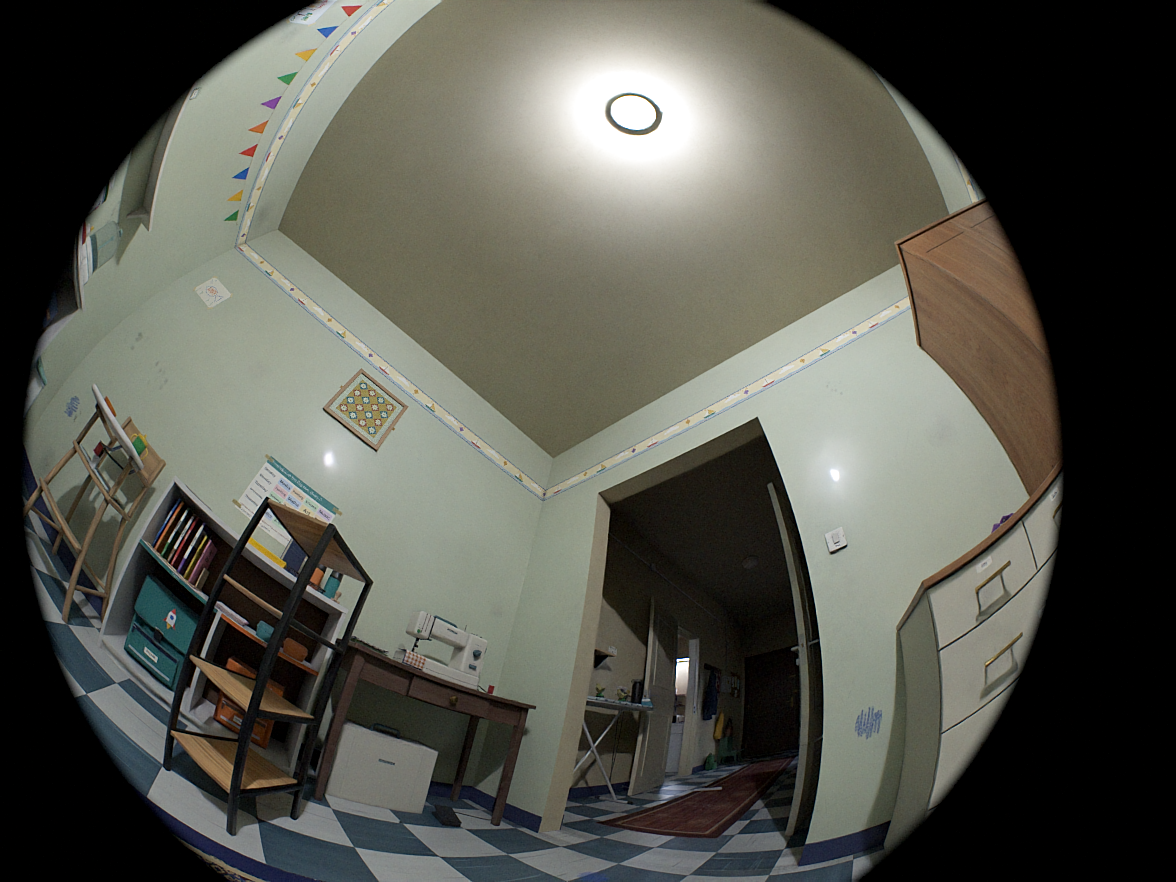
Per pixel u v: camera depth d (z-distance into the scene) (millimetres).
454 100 1063
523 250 1873
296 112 703
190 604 788
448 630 1470
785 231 1324
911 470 755
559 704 1443
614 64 776
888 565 702
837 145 653
